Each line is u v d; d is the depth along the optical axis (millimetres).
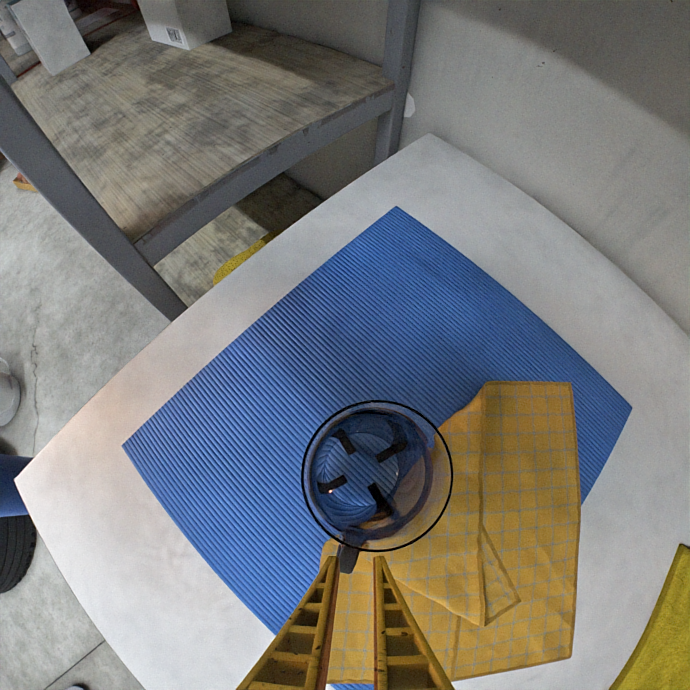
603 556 230
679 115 188
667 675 168
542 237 363
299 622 93
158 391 299
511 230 365
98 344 1265
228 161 317
